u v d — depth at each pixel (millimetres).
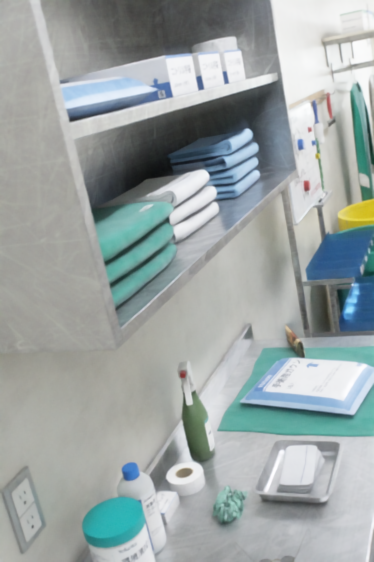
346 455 1467
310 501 1324
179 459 1588
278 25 2924
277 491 1379
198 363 1799
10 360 1074
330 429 1579
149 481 1262
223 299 2018
